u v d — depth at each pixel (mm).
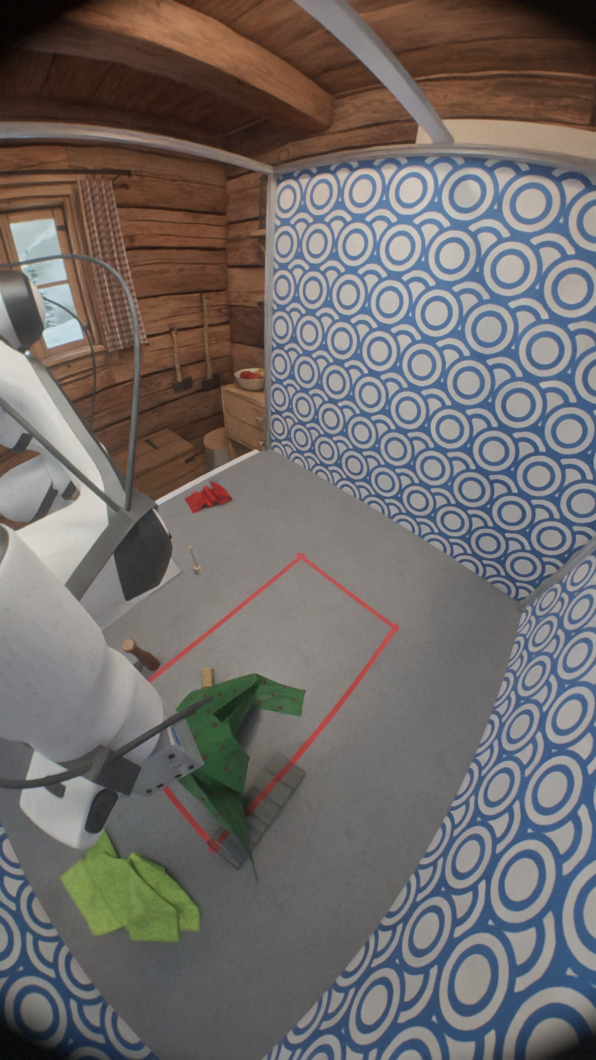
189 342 1451
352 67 348
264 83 368
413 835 378
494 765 399
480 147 246
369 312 610
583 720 284
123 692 148
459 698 567
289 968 216
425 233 418
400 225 434
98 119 434
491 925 156
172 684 543
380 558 839
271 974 207
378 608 722
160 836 345
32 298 215
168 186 805
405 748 494
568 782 235
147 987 161
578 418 435
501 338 458
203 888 296
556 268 316
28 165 409
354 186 423
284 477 1071
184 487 991
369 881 324
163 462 1431
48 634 100
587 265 280
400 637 669
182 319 1329
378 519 956
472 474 677
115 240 789
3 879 193
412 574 807
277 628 662
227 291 1418
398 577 796
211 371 1664
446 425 655
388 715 540
